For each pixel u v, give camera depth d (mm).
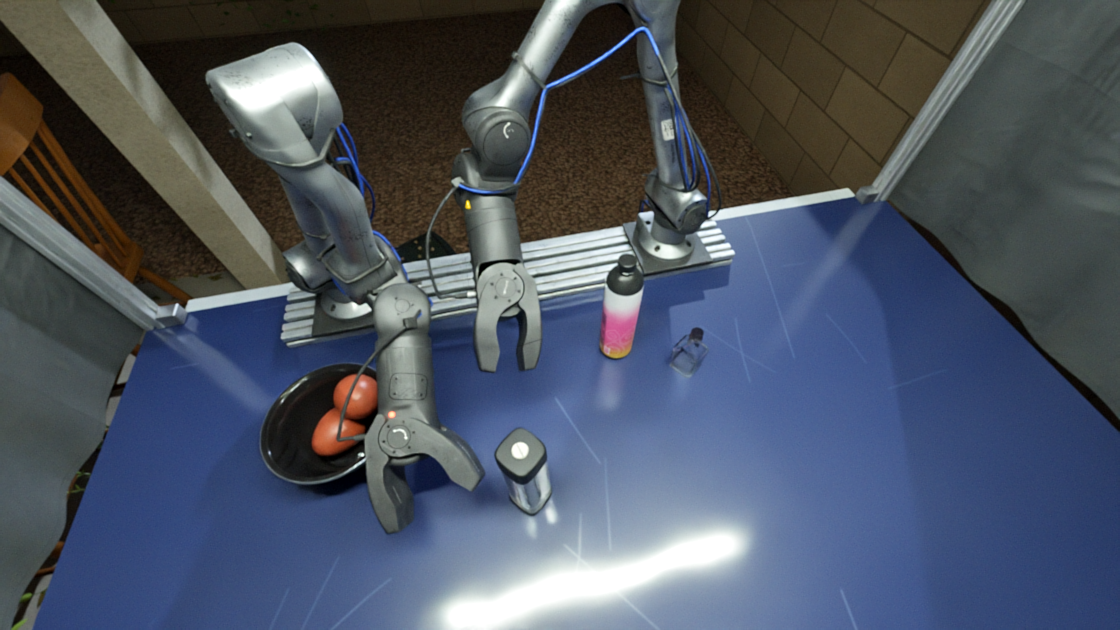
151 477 622
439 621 525
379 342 528
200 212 1546
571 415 678
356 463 558
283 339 726
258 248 1739
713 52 2830
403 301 530
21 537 536
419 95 2913
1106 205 649
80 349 665
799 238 906
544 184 2374
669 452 645
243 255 1722
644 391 702
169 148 1362
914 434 662
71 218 1187
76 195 2310
